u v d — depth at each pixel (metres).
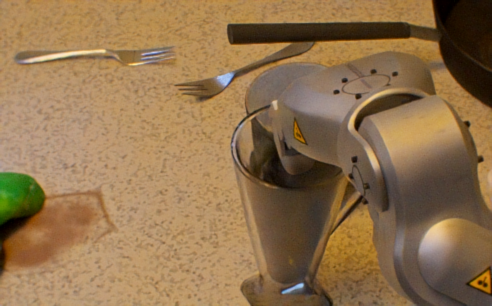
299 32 1.009
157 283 0.911
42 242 0.936
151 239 0.941
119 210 0.962
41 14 1.130
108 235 0.943
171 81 1.069
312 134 0.628
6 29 1.114
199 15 1.133
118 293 0.904
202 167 0.996
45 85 1.062
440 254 0.548
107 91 1.058
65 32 1.112
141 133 1.023
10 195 0.933
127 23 1.123
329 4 1.148
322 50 1.102
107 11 1.135
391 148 0.546
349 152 0.579
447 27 1.121
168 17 1.130
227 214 0.961
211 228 0.950
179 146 1.013
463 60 1.031
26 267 0.919
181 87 1.063
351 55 1.098
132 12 1.134
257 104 0.955
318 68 0.954
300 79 0.666
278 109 0.665
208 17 1.131
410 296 0.559
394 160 0.545
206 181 0.985
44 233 0.943
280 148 0.728
